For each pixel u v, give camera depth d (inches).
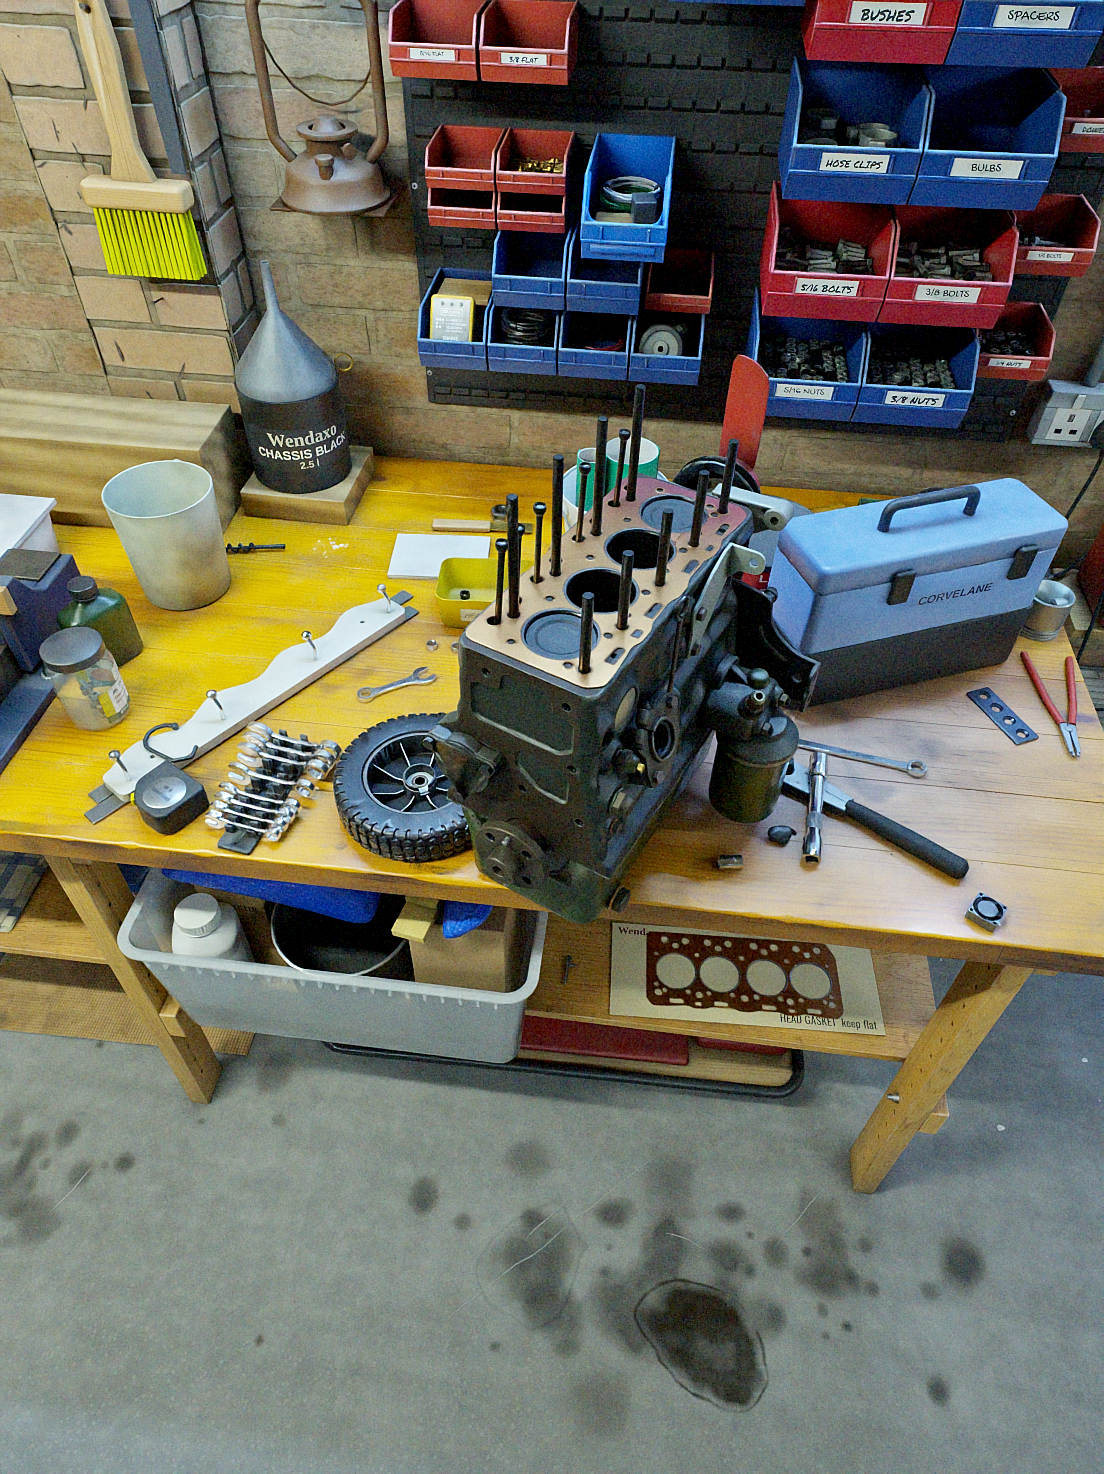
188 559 52.48
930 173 44.14
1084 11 39.53
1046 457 61.31
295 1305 61.56
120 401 59.55
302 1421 57.44
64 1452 56.39
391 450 66.81
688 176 52.19
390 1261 63.34
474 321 54.20
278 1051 73.19
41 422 57.63
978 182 44.10
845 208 51.97
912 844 43.03
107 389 66.29
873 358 55.31
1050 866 43.27
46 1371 59.08
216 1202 65.74
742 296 56.07
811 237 53.19
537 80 46.03
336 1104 70.43
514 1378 59.00
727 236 54.06
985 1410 58.30
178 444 56.14
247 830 43.18
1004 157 43.35
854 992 61.37
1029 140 46.45
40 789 45.64
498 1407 58.00
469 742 34.98
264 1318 61.05
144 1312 61.24
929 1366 59.77
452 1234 64.50
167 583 53.22
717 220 53.29
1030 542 46.36
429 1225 64.87
